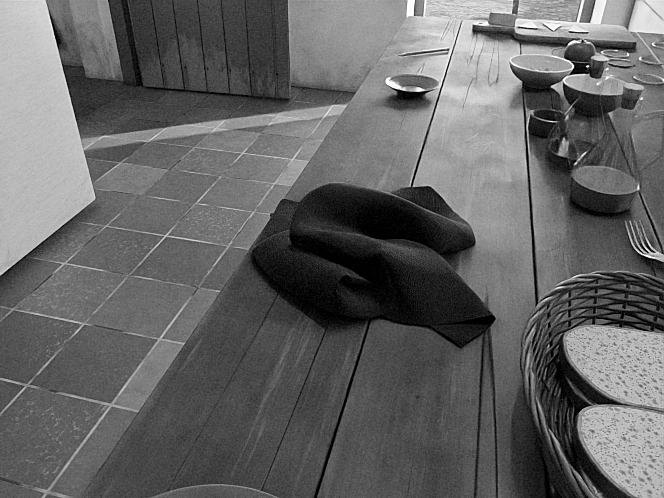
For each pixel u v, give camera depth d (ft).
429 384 1.642
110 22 11.022
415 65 4.272
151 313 5.654
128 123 9.768
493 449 1.460
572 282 1.679
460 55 4.514
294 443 1.469
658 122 3.369
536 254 2.202
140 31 10.628
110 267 6.288
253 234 6.882
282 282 1.949
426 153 2.963
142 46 10.786
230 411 1.553
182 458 1.428
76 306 5.729
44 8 5.930
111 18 10.761
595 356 1.575
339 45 10.807
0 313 5.626
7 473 4.152
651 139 3.155
